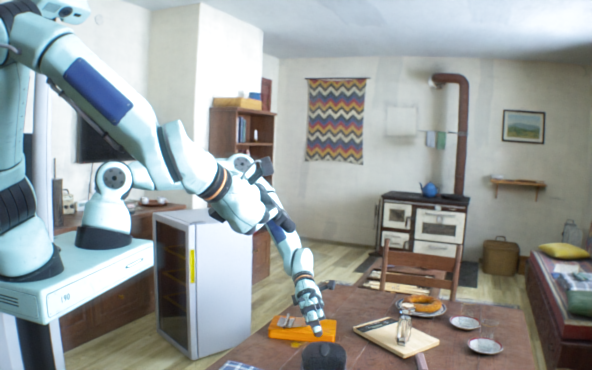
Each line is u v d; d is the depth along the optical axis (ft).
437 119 16.484
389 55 16.864
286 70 18.861
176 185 4.329
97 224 3.812
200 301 8.170
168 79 11.360
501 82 15.326
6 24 1.776
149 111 1.901
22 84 2.126
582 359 6.714
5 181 2.502
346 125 17.937
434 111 16.499
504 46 13.273
